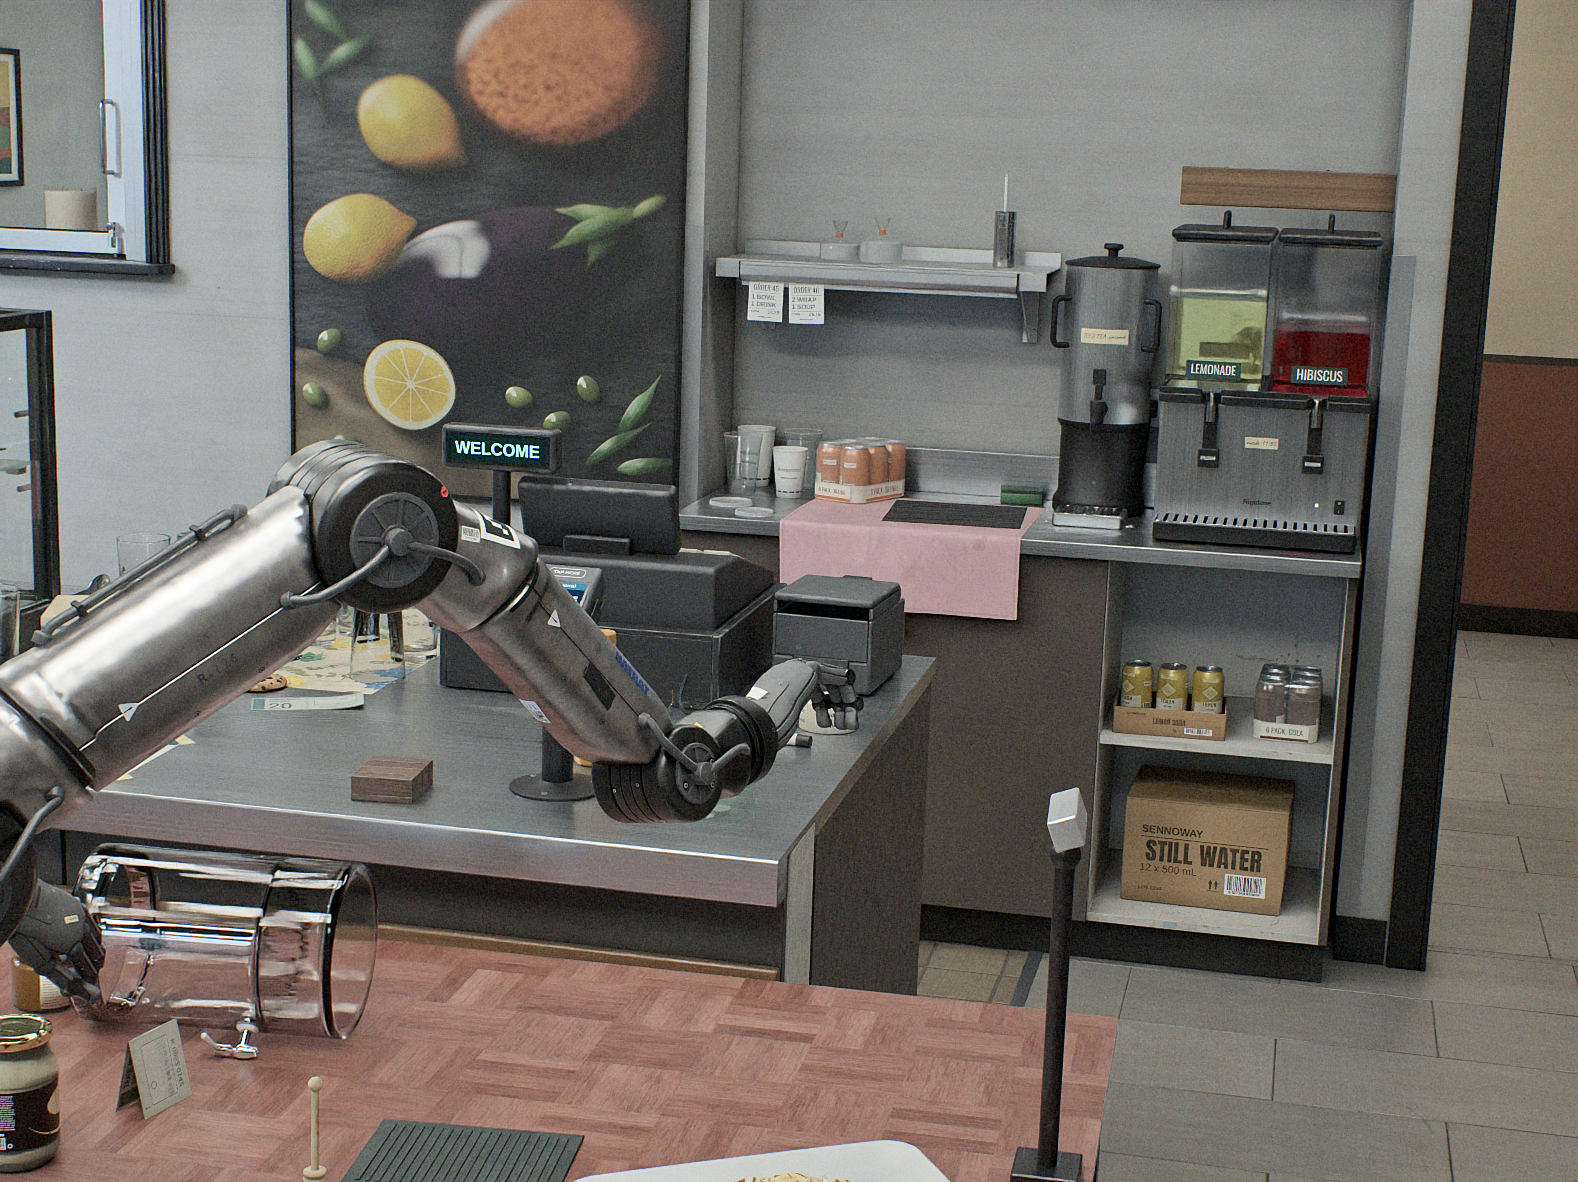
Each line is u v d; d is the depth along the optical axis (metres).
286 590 1.345
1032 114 5.024
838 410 5.249
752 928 2.599
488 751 2.925
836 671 1.723
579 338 5.021
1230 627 5.100
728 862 2.537
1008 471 5.169
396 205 5.059
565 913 2.649
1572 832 5.910
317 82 5.047
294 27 5.035
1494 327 8.150
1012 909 4.829
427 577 1.389
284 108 5.099
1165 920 4.779
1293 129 4.905
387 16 4.982
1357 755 4.826
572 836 2.587
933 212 5.114
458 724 3.052
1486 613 8.340
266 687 3.190
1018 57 5.008
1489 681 7.578
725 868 2.539
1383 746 4.811
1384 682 4.785
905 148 5.101
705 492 5.123
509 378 5.075
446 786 2.765
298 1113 2.139
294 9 5.027
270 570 1.337
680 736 1.554
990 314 5.128
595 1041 2.330
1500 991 4.768
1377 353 4.953
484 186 5.004
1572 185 8.002
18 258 5.241
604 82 4.900
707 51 4.859
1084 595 4.667
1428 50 4.532
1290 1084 4.258
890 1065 2.295
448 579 1.413
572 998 2.443
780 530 4.757
